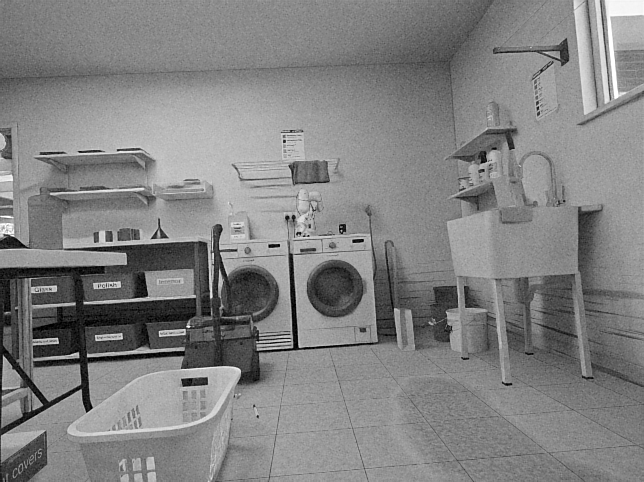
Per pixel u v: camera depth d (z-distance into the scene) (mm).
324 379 2177
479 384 1942
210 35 3092
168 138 3591
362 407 1737
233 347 2157
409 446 1358
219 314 2114
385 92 3702
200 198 3576
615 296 1909
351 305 2914
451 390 1882
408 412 1651
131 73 3606
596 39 2028
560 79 2210
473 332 2542
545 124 2366
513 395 1769
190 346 2143
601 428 1403
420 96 3714
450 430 1460
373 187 3651
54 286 2930
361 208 3636
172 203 3563
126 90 3596
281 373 2347
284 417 1679
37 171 3525
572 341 2239
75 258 1188
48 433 1663
